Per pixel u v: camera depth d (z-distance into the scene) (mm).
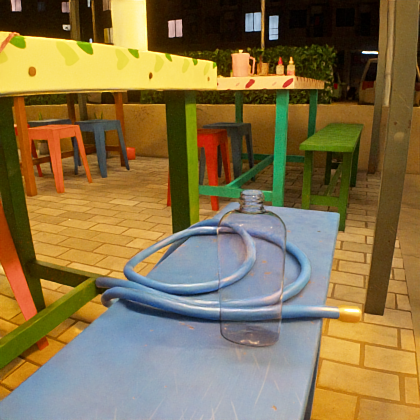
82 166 3448
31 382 303
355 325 1079
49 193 2543
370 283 1100
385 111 2916
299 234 625
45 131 2464
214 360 335
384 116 2930
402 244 1631
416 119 2842
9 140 987
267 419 271
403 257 1504
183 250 567
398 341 998
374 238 1059
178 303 396
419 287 1269
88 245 1672
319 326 384
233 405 285
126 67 482
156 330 379
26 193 2552
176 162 774
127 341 362
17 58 324
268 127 3321
